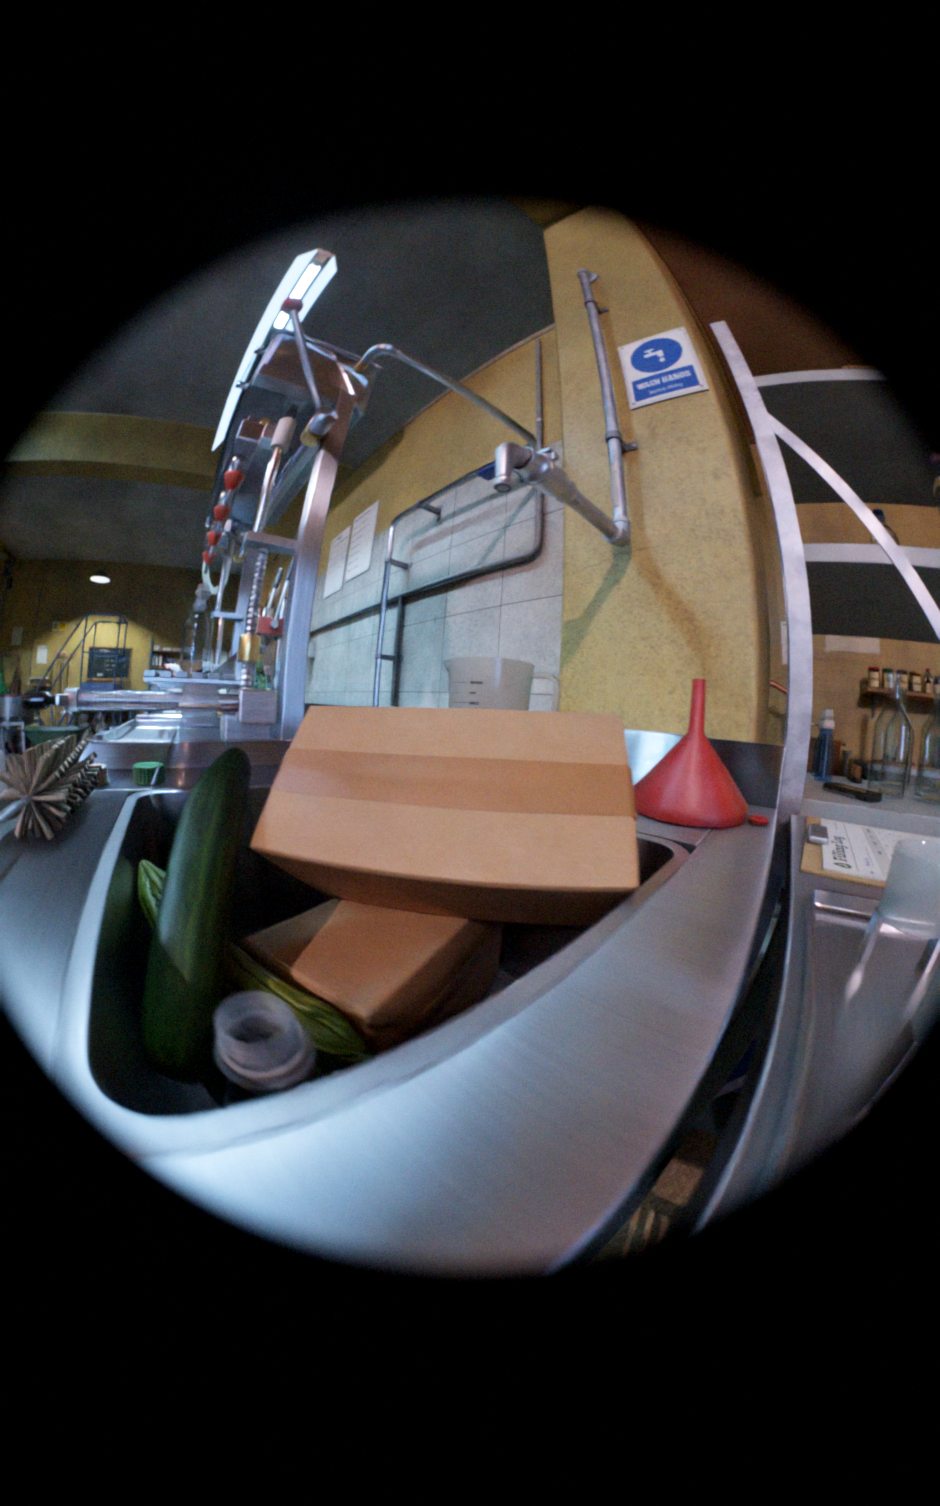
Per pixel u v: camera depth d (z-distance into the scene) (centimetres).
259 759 40.6
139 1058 6.3
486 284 98.5
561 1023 8.1
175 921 11.5
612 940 12.2
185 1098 8.8
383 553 121.4
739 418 126.2
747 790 34.8
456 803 18.7
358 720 22.7
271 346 31.3
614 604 49.5
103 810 17.5
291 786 20.1
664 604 44.0
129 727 57.4
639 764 44.8
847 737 164.4
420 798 19.0
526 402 73.2
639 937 12.2
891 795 36.8
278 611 114.8
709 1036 6.7
